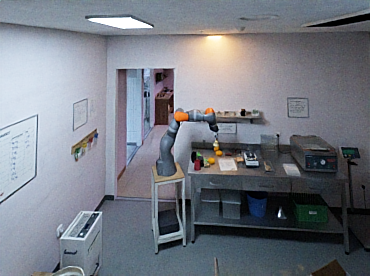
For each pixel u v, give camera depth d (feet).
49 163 7.449
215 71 11.318
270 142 10.853
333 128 10.629
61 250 6.826
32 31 6.809
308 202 10.049
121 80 13.885
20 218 6.264
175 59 11.549
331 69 10.807
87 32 9.655
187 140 11.229
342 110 10.643
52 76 7.664
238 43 11.301
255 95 11.060
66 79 8.429
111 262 8.067
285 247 8.608
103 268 7.849
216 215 9.319
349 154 10.081
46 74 7.377
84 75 9.679
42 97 7.181
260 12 4.674
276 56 11.086
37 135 6.893
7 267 5.835
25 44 6.537
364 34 10.769
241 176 8.707
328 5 3.963
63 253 6.814
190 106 11.323
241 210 9.592
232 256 8.256
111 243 8.854
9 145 5.933
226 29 8.888
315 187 8.486
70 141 8.612
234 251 8.457
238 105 11.106
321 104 10.747
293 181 8.572
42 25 6.688
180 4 3.732
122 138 13.889
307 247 8.600
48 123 7.434
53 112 7.685
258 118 10.351
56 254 7.715
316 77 10.847
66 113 8.395
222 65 11.305
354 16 4.888
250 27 8.119
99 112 10.975
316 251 8.429
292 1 3.585
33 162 6.741
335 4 3.876
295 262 8.006
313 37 10.980
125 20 5.159
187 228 9.555
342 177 8.492
